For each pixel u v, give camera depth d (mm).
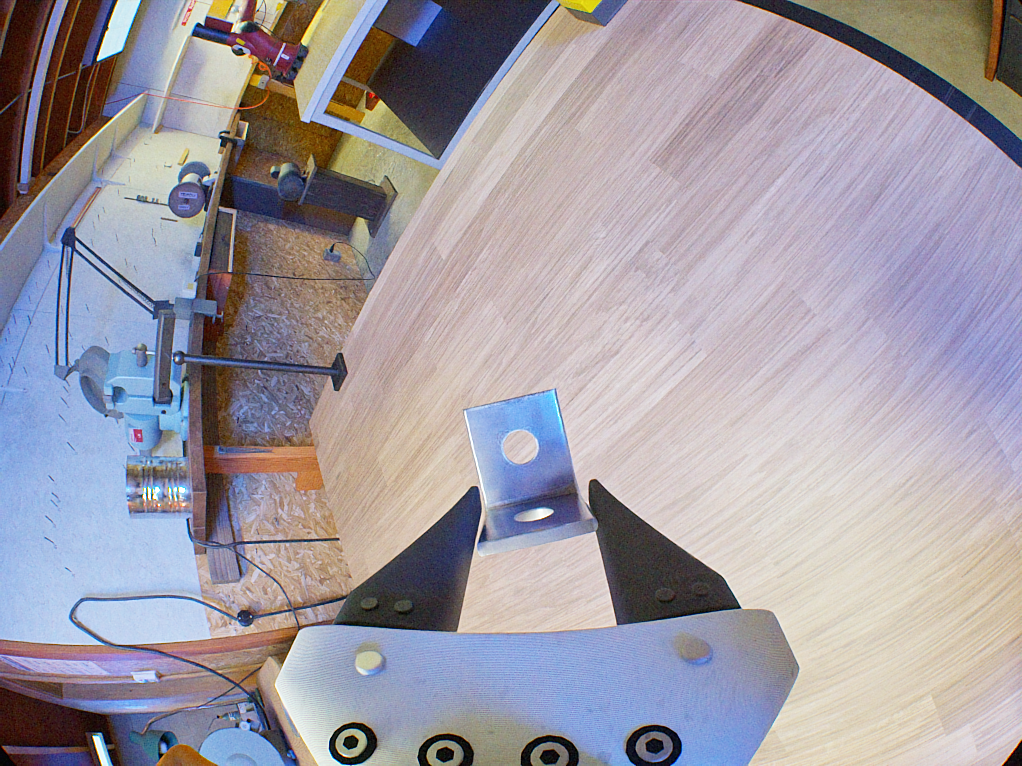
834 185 248
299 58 1613
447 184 625
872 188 225
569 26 462
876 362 228
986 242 155
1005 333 147
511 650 64
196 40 1936
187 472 768
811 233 266
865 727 168
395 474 662
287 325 1799
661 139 366
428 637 68
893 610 187
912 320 207
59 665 469
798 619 242
